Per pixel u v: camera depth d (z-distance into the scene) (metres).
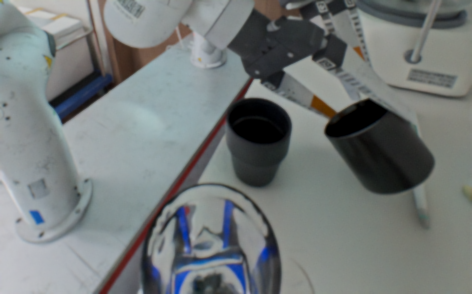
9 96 0.315
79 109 1.495
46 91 1.288
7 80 0.317
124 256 0.412
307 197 0.335
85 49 1.463
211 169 0.374
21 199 0.390
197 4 0.297
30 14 1.503
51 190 0.403
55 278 0.375
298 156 0.389
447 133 0.420
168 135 0.603
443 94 0.484
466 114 0.456
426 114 0.458
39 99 0.350
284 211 0.321
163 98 0.719
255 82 0.553
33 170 0.374
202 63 0.852
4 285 0.368
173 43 1.382
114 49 1.439
